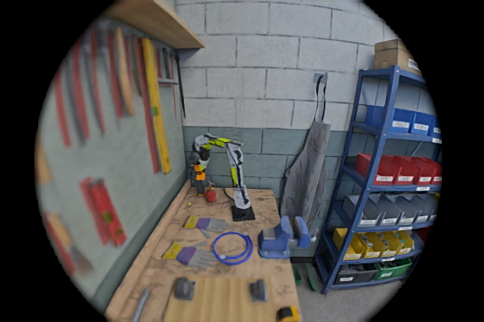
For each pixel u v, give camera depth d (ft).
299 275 5.347
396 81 2.572
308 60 3.584
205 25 3.422
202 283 2.261
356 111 3.876
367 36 3.281
